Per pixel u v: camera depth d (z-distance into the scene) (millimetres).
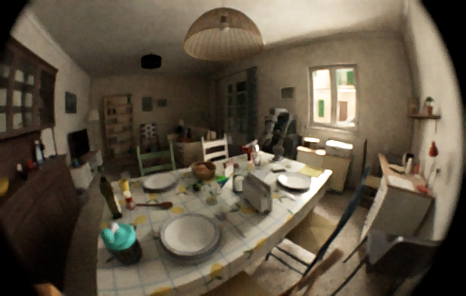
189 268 324
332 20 1111
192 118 5189
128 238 299
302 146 2346
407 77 605
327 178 885
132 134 4006
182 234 464
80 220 999
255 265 874
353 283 355
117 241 271
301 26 1539
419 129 497
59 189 749
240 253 393
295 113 2586
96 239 853
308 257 832
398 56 626
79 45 1138
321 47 1787
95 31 1059
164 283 250
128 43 1821
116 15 967
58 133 1260
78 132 1860
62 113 1389
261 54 2959
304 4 1005
